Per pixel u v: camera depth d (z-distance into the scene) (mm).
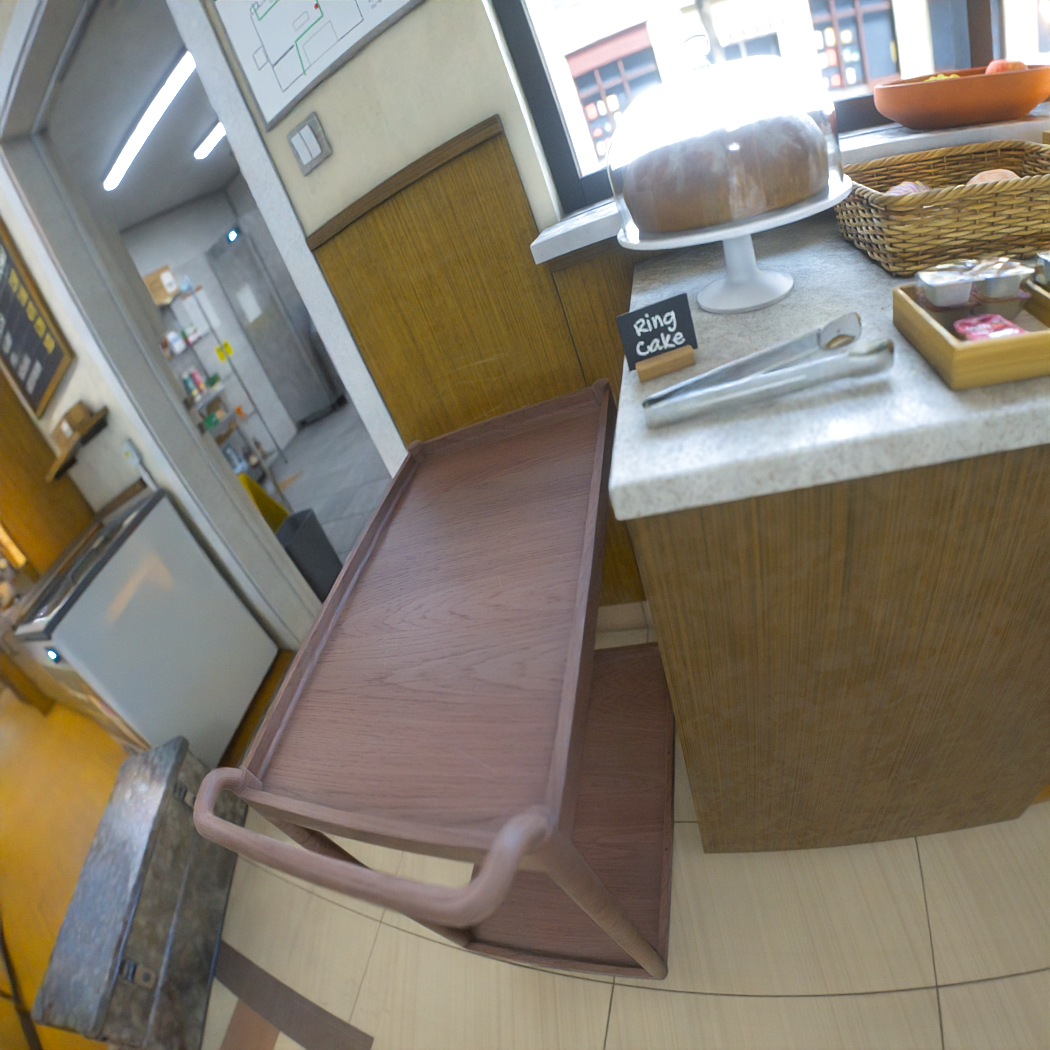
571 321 887
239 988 975
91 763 2129
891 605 361
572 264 810
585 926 759
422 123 726
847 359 308
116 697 1267
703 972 713
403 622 592
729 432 343
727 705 498
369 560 736
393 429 1144
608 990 757
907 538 320
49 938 1278
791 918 708
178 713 1479
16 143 866
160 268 3123
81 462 1674
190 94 2061
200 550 1664
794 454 301
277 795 468
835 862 734
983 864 580
